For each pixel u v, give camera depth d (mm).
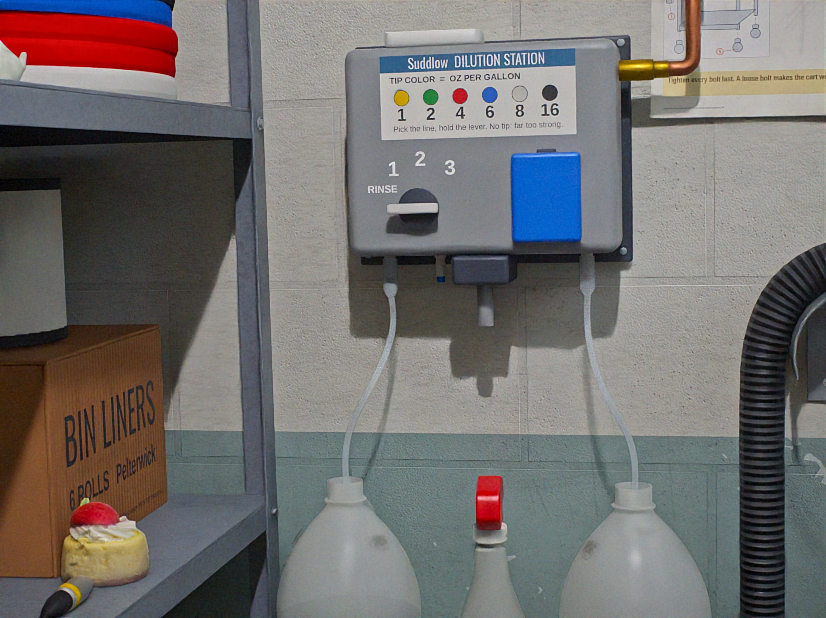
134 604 1210
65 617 1173
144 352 1513
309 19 1571
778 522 1454
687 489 1539
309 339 1608
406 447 1598
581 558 1444
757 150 1489
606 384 1545
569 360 1551
